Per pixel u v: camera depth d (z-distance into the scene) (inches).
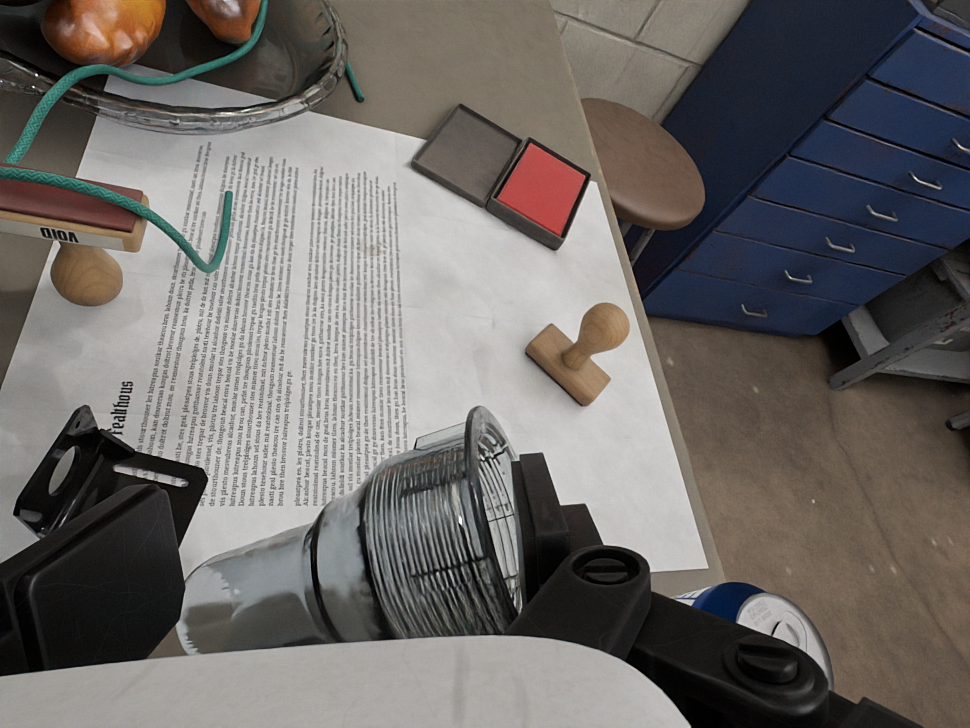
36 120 12.35
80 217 10.05
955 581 72.62
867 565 68.20
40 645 3.42
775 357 82.12
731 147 58.02
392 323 15.22
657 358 18.54
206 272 12.70
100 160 14.33
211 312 13.40
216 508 11.35
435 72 21.93
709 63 62.16
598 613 2.68
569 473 14.97
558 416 15.77
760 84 55.23
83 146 14.38
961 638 67.99
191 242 14.14
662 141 47.46
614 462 15.71
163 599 4.63
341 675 1.98
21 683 2.13
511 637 2.16
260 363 13.23
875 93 46.90
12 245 12.47
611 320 14.17
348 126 18.46
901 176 55.90
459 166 19.36
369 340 14.68
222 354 12.99
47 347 11.66
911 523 75.10
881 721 2.33
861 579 66.69
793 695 2.36
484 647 2.10
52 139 14.15
